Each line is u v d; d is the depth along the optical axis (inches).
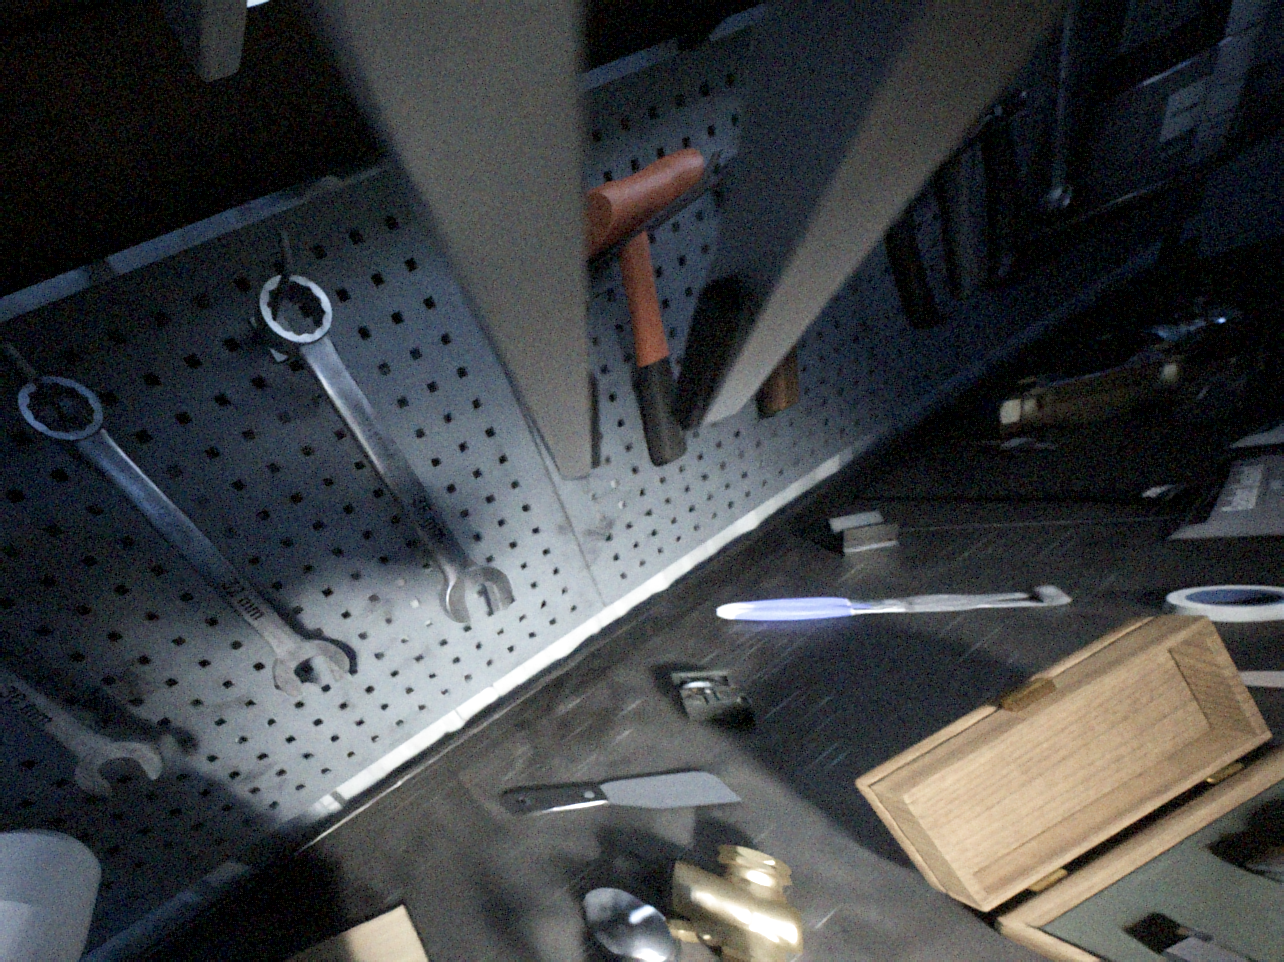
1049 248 21.09
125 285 10.19
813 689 15.13
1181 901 7.90
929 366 22.59
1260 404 16.95
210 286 10.77
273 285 9.85
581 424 2.31
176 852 15.36
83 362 10.34
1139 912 8.00
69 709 12.62
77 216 9.40
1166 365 18.66
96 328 10.24
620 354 15.63
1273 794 8.47
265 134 9.82
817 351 19.24
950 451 23.61
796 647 17.00
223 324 11.11
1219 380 16.17
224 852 16.09
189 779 14.68
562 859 13.98
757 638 18.32
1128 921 7.97
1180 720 9.06
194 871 15.88
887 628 15.89
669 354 16.41
